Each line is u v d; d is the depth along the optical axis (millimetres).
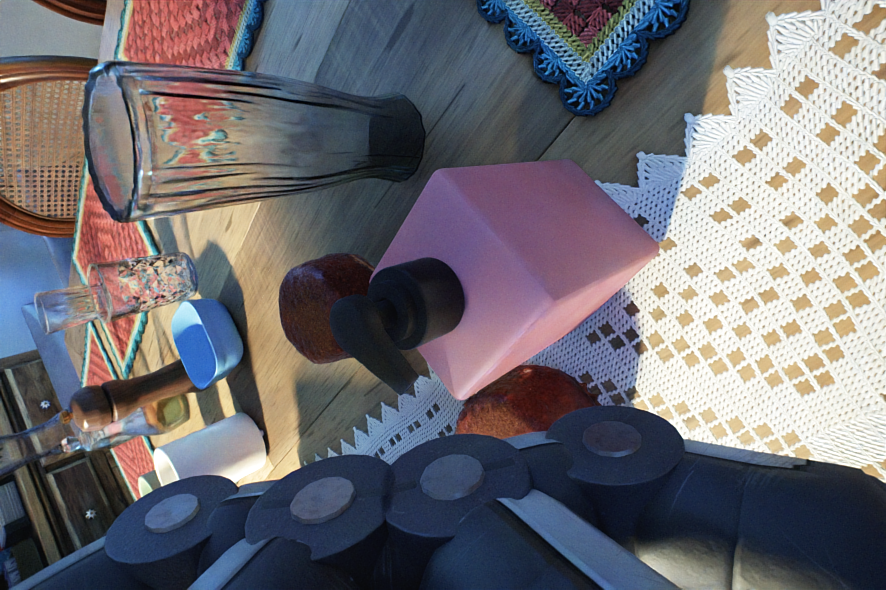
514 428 302
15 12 2215
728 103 253
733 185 258
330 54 425
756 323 264
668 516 52
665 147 277
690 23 255
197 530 57
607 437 61
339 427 533
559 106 310
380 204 426
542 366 337
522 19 308
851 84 216
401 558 52
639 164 285
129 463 1074
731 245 266
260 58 488
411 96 380
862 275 231
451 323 206
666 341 296
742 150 254
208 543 55
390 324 194
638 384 314
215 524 57
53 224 1043
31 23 2268
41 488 1745
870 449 240
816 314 245
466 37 340
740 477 52
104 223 855
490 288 205
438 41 355
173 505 61
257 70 495
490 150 347
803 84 230
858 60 213
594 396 332
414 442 458
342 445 532
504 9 314
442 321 200
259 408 636
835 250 234
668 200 279
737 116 249
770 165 245
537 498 53
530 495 54
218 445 597
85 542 1720
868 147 217
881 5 207
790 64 229
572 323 282
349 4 401
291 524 55
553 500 53
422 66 368
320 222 482
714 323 280
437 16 351
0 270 2513
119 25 682
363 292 417
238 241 584
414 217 227
